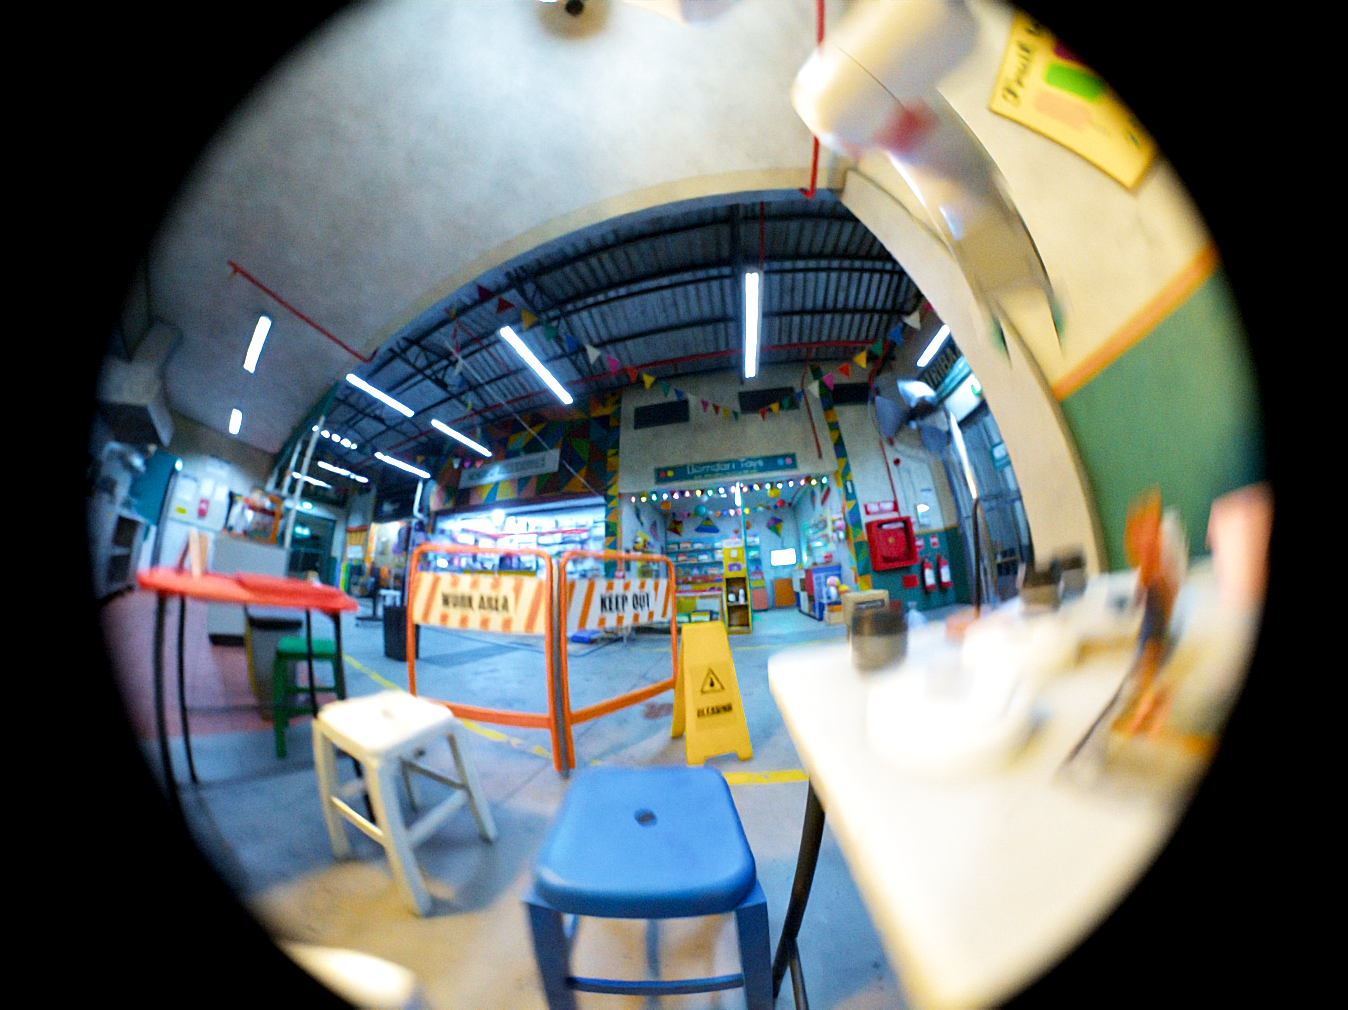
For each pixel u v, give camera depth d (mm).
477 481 5361
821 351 4295
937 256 610
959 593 2992
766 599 6030
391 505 6034
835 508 4272
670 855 212
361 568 5940
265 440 2043
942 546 3309
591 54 361
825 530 4814
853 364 4397
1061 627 96
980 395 2359
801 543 6732
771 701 1503
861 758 98
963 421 2685
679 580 7049
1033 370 413
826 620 3496
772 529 7149
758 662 2359
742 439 4419
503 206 985
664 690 1317
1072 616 134
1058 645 86
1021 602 201
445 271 1250
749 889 161
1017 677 83
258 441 1982
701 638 1184
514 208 1016
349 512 6796
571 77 446
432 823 305
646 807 308
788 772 804
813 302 3532
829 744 118
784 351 4360
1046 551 427
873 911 186
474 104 431
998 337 146
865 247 2588
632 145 809
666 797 332
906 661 208
